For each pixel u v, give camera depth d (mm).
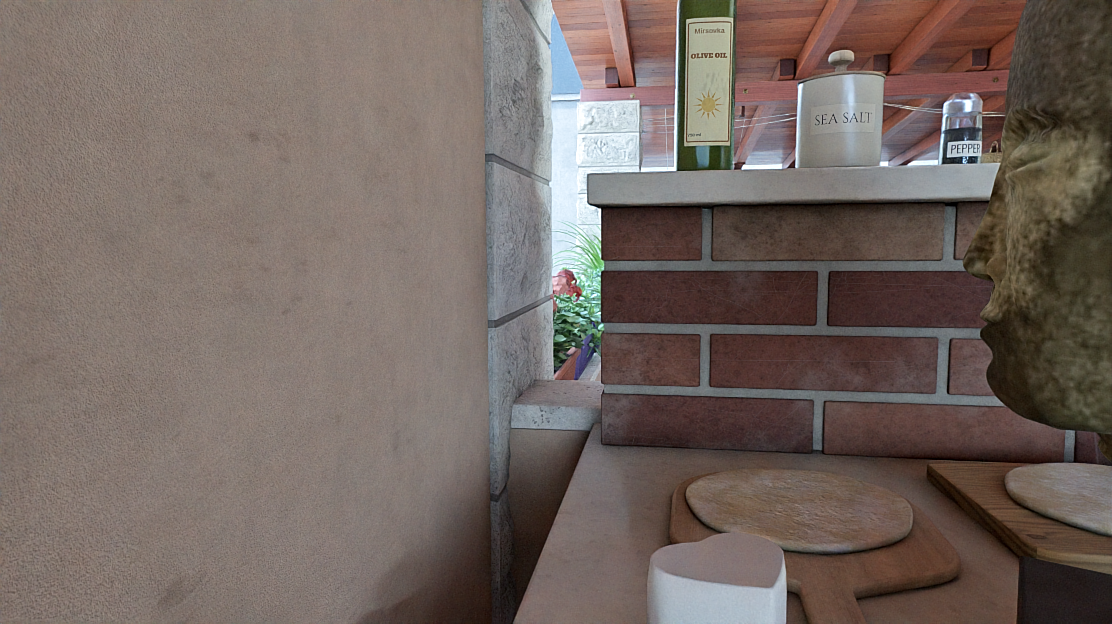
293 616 442
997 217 351
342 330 502
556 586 510
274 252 415
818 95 768
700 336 826
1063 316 301
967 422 787
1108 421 299
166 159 326
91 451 286
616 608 480
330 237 482
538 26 1198
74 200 277
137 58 309
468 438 822
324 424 477
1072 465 701
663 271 824
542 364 1210
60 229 271
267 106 407
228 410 373
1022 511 603
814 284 798
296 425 441
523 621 464
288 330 431
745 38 4614
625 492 697
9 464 252
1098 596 380
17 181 254
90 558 287
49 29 266
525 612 475
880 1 4051
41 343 264
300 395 446
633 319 835
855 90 752
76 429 279
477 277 853
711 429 833
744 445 829
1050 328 308
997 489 655
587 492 697
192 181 344
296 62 438
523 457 990
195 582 350
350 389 515
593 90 5296
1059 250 299
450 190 745
